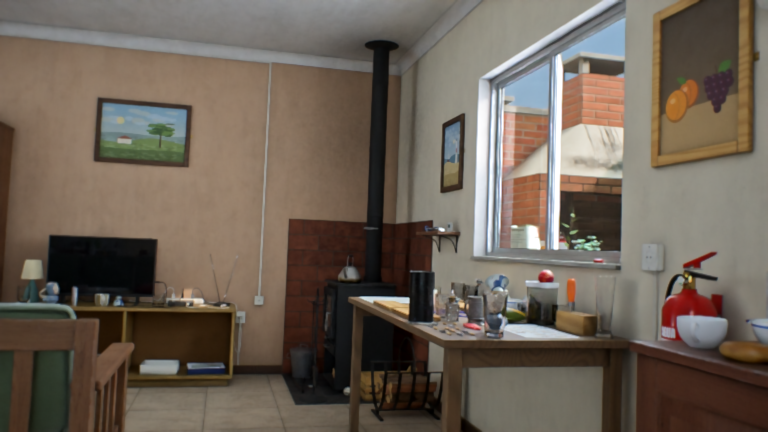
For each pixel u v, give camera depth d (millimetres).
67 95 4810
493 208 3698
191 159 5009
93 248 4583
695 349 1410
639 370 1501
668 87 2103
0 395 1880
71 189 4790
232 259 5053
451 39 4245
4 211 4608
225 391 4435
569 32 2896
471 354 2105
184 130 4995
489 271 3456
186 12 4350
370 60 5308
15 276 4674
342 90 5326
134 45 4935
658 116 2131
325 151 5270
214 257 5020
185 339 4899
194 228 4993
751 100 1768
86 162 4824
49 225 4743
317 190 5240
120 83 4906
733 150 1804
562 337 2206
